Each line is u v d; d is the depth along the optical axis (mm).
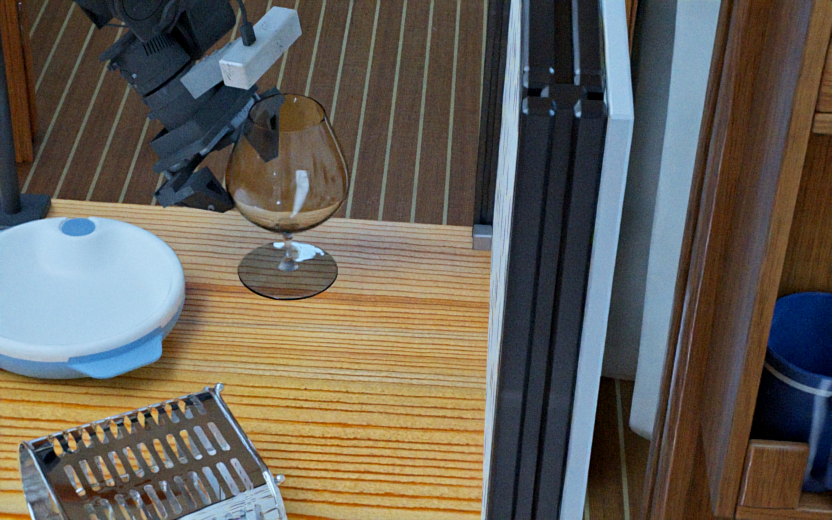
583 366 452
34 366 1469
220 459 1310
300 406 1487
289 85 3441
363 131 3312
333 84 3451
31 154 3168
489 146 1644
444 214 3095
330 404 1491
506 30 1568
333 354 1546
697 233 1056
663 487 1166
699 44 2059
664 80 2221
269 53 1487
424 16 3698
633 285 2405
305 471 1422
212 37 1583
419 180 3182
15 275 1589
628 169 2295
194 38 1571
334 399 1496
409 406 1493
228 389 1502
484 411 1491
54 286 1582
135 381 1506
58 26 3593
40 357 1462
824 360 1078
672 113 2128
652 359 2326
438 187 3166
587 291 439
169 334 1560
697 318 1083
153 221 1702
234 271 1641
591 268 434
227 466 1304
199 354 1539
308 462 1431
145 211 1716
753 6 959
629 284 2405
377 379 1520
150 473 1295
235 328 1571
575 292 438
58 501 1266
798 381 998
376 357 1545
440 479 1420
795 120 883
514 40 1334
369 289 1626
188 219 1708
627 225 2351
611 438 2626
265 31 1492
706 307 1078
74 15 3634
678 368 1110
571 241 429
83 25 3602
